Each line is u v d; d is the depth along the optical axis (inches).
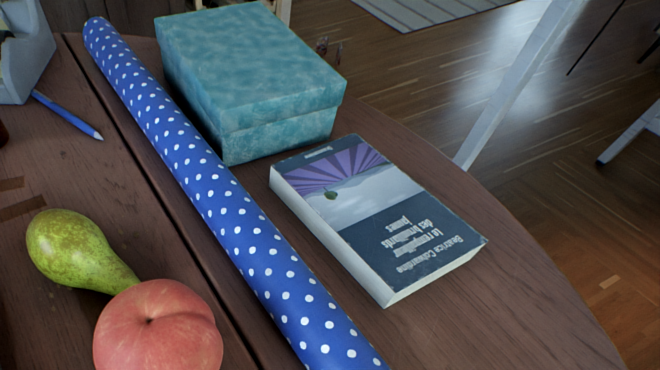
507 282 11.50
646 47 78.31
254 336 10.38
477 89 70.22
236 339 10.33
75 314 10.74
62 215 9.58
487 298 11.18
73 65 17.80
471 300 11.13
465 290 11.32
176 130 12.41
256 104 12.25
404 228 11.32
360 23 83.99
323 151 13.19
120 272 10.17
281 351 10.15
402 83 71.30
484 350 10.27
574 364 10.10
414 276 10.37
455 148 61.27
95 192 13.33
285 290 9.25
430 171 14.18
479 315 10.86
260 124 12.98
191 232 12.36
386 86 70.77
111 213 12.80
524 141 62.19
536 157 60.08
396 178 12.51
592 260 49.31
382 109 66.93
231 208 10.60
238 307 10.87
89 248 9.72
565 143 61.91
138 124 14.58
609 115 65.93
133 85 14.00
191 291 8.09
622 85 70.87
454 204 13.27
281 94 12.49
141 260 11.75
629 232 51.82
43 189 13.41
